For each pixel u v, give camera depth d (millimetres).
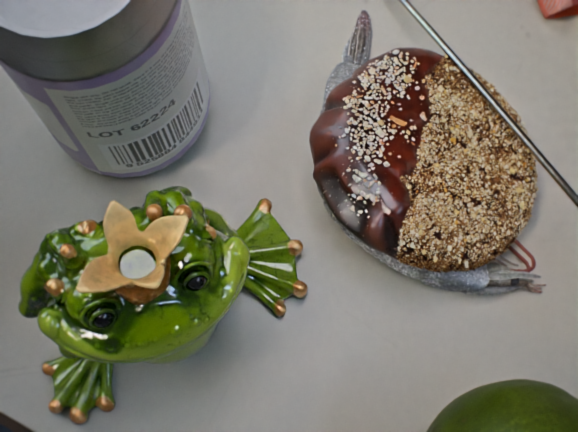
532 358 350
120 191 370
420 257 326
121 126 311
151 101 305
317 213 366
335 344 352
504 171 344
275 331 354
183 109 331
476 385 347
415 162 336
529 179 347
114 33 263
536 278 349
